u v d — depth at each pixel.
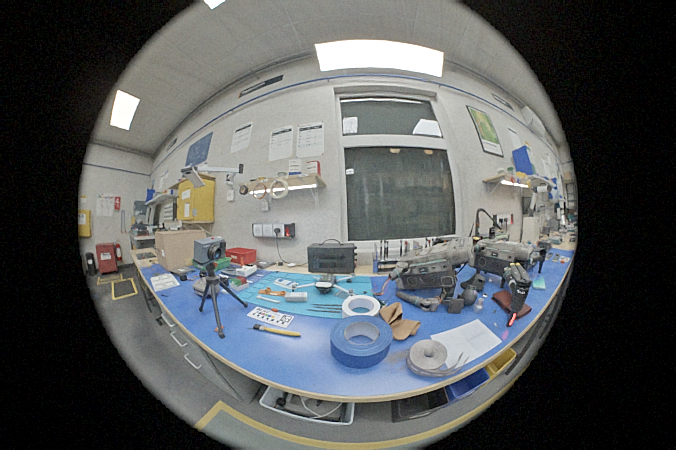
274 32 0.580
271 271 0.781
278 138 1.009
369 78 0.884
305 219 0.956
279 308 0.414
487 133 0.660
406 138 0.909
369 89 0.938
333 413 0.239
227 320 0.300
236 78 1.068
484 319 0.174
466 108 0.709
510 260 0.228
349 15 0.435
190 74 0.646
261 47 0.733
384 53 0.655
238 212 1.063
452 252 0.311
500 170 0.568
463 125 0.732
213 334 0.223
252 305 0.414
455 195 0.835
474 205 0.731
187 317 0.239
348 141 0.988
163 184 1.484
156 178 1.628
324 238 0.931
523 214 0.551
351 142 0.984
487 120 0.644
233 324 0.291
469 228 0.739
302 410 0.252
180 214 0.927
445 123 0.834
